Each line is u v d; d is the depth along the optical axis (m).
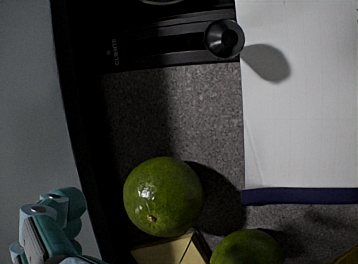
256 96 0.249
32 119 0.254
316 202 0.256
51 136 0.278
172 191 0.239
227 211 0.299
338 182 0.246
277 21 0.223
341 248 0.270
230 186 0.290
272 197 0.268
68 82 0.283
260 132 0.257
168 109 0.285
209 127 0.278
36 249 0.072
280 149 0.256
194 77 0.268
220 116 0.271
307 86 0.232
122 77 0.290
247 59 0.241
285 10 0.218
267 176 0.267
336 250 0.273
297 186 0.260
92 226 0.344
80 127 0.295
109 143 0.320
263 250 0.243
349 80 0.218
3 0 0.209
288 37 0.224
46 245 0.073
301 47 0.223
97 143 0.311
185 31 0.257
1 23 0.211
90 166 0.306
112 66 0.291
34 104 0.256
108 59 0.290
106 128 0.315
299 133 0.246
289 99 0.240
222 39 0.191
